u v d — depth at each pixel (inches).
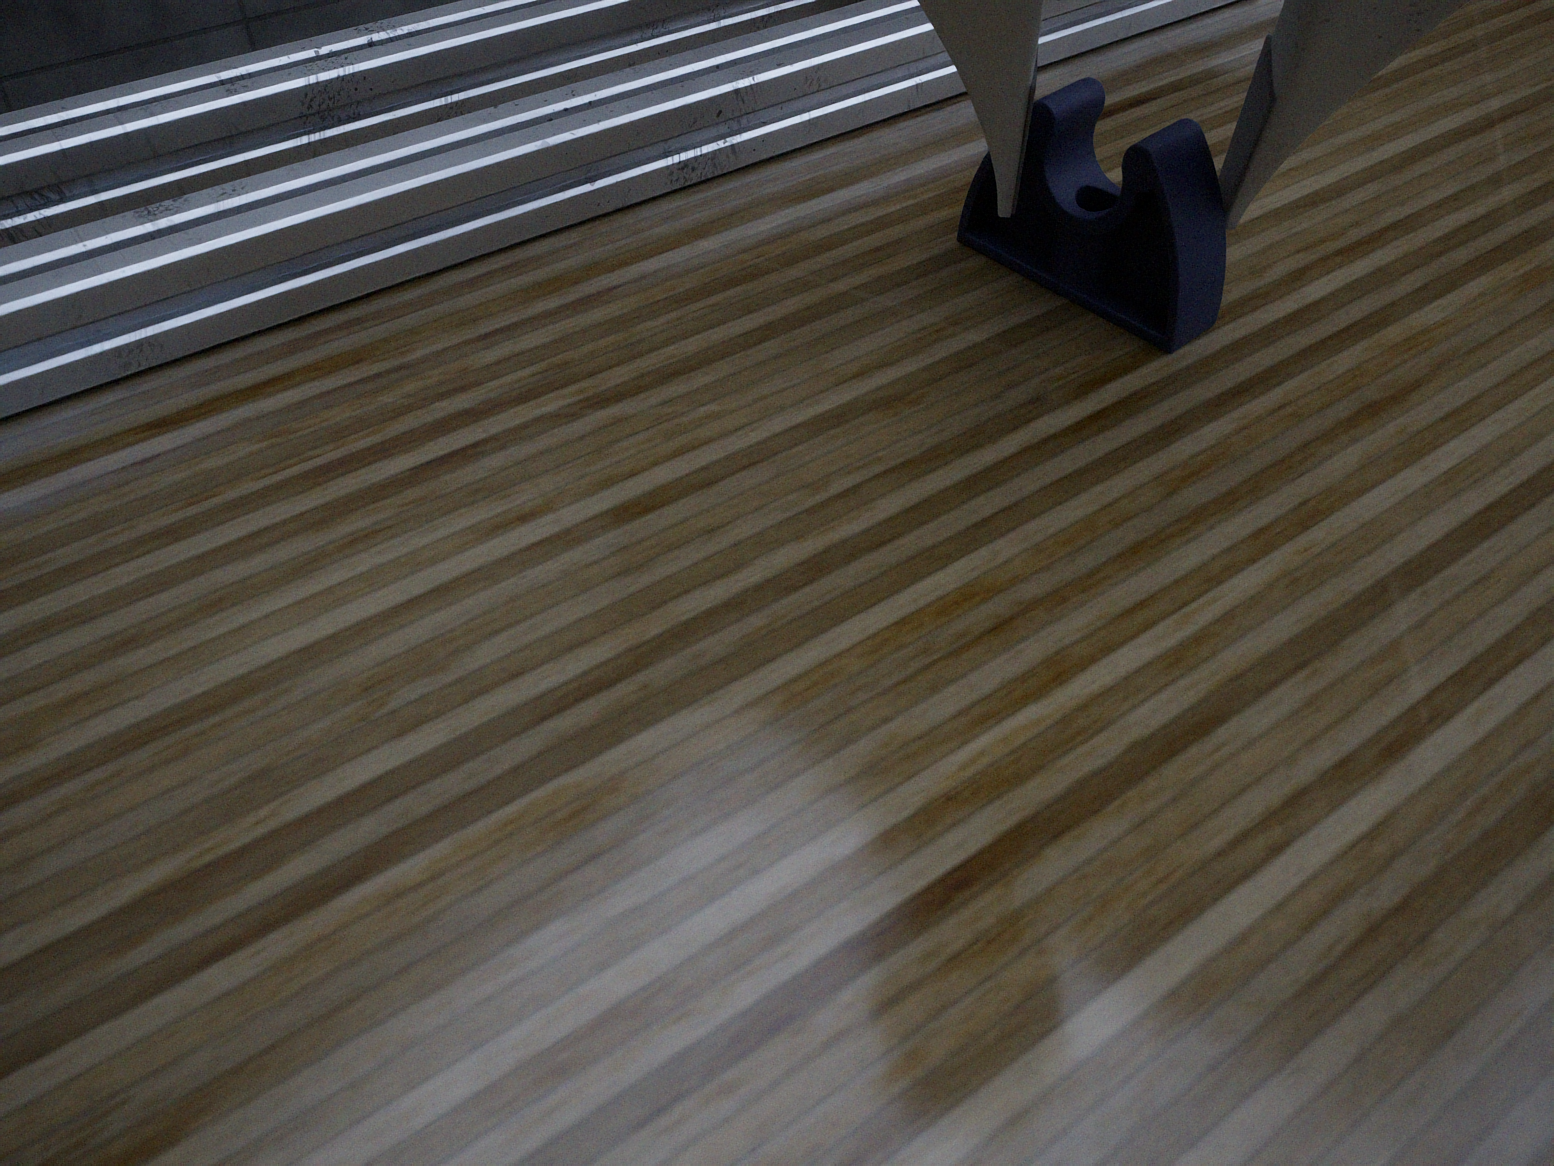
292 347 13.83
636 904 9.26
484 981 8.83
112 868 9.37
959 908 9.29
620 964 8.93
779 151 16.84
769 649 10.98
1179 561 11.82
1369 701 10.71
